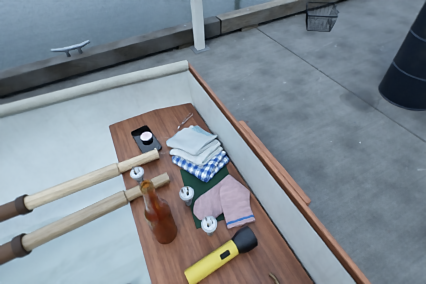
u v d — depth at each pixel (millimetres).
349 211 1308
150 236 620
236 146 702
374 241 1199
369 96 1940
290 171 1498
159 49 2497
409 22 2784
